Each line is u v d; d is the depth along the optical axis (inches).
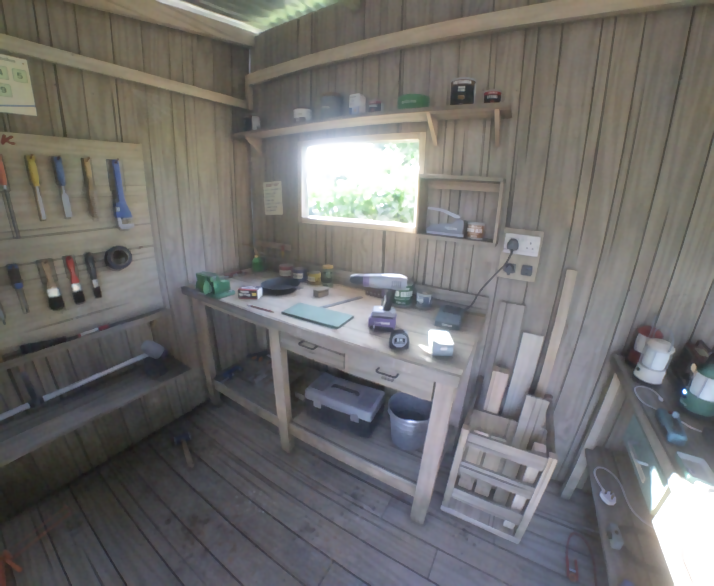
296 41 61.13
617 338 43.88
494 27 40.88
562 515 48.06
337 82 58.89
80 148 44.05
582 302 45.71
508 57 42.35
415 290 61.12
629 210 39.25
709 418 27.85
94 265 49.40
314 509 50.73
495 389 48.53
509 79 43.20
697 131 32.76
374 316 46.88
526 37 40.25
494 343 54.12
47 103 39.43
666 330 39.83
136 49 48.06
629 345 43.10
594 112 38.51
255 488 54.19
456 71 46.92
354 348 42.90
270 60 66.07
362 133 59.11
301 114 59.56
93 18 41.52
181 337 68.82
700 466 22.61
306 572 40.27
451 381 36.09
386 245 62.76
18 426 40.50
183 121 59.17
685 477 21.66
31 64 36.73
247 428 70.05
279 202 75.10
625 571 28.65
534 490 40.25
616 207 40.08
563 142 41.73
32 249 41.03
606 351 45.19
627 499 37.04
